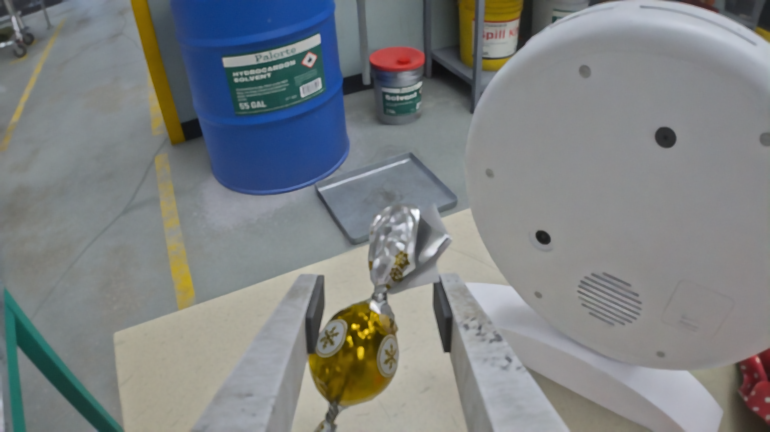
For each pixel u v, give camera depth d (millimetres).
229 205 1783
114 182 1945
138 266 1562
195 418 254
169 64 1913
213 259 1575
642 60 146
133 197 1855
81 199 1869
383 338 146
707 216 156
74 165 2079
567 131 179
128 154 2106
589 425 241
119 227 1719
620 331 215
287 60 1522
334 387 142
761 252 148
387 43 2311
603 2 2463
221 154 1757
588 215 191
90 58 3215
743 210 145
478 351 109
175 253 1603
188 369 279
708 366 192
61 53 3445
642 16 143
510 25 2072
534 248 222
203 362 283
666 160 157
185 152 2079
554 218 204
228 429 79
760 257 149
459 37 2460
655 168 161
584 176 183
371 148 2015
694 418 221
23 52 3555
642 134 158
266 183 1790
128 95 2603
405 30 2308
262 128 1640
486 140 209
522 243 226
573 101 171
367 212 1713
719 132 139
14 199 1909
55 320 1382
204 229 1689
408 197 1764
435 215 157
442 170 1881
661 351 205
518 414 85
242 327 303
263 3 1375
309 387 270
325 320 306
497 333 118
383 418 254
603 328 221
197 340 296
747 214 145
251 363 103
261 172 1757
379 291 153
